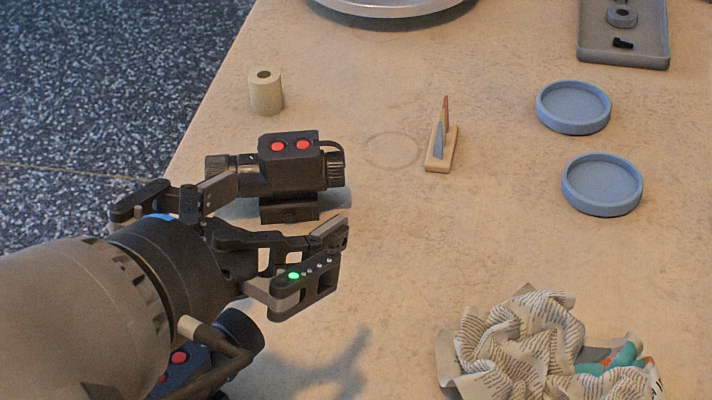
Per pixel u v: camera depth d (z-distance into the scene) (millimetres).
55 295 450
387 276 806
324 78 1013
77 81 2412
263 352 751
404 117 961
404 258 821
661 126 940
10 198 2094
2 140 2247
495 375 675
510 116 958
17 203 2081
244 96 995
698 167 894
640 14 1086
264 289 562
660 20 1076
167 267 523
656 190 872
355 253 827
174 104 2323
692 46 1042
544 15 1093
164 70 2430
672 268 801
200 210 655
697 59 1024
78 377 421
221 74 1025
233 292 565
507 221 849
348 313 778
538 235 835
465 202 869
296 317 777
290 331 766
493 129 943
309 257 601
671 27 1071
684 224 839
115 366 461
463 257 819
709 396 703
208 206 657
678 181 880
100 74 2430
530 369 710
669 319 760
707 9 1099
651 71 1009
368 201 874
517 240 832
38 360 407
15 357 400
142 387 487
